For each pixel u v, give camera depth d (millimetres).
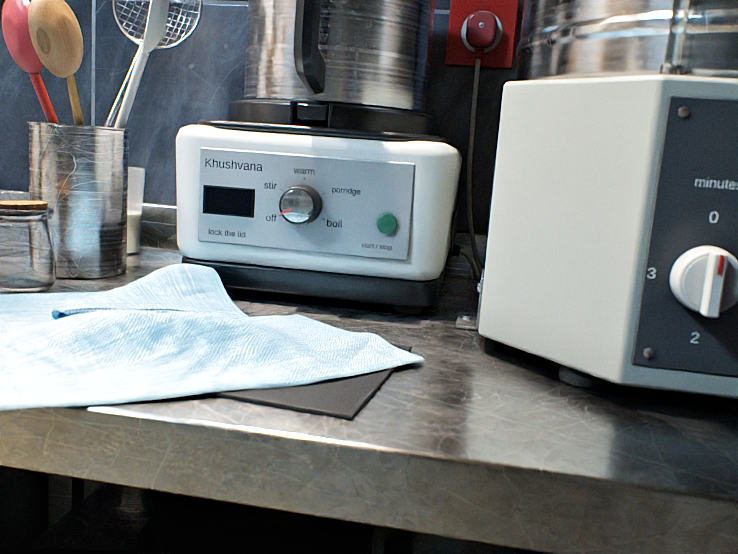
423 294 697
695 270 443
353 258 692
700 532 364
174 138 999
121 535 894
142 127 1004
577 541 376
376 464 389
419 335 633
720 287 433
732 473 389
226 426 403
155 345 478
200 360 477
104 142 751
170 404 428
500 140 559
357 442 393
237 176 691
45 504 1131
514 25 889
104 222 766
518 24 897
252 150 686
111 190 767
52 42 680
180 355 477
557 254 518
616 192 476
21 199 1032
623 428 444
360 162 671
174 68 983
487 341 630
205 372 468
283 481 401
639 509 368
